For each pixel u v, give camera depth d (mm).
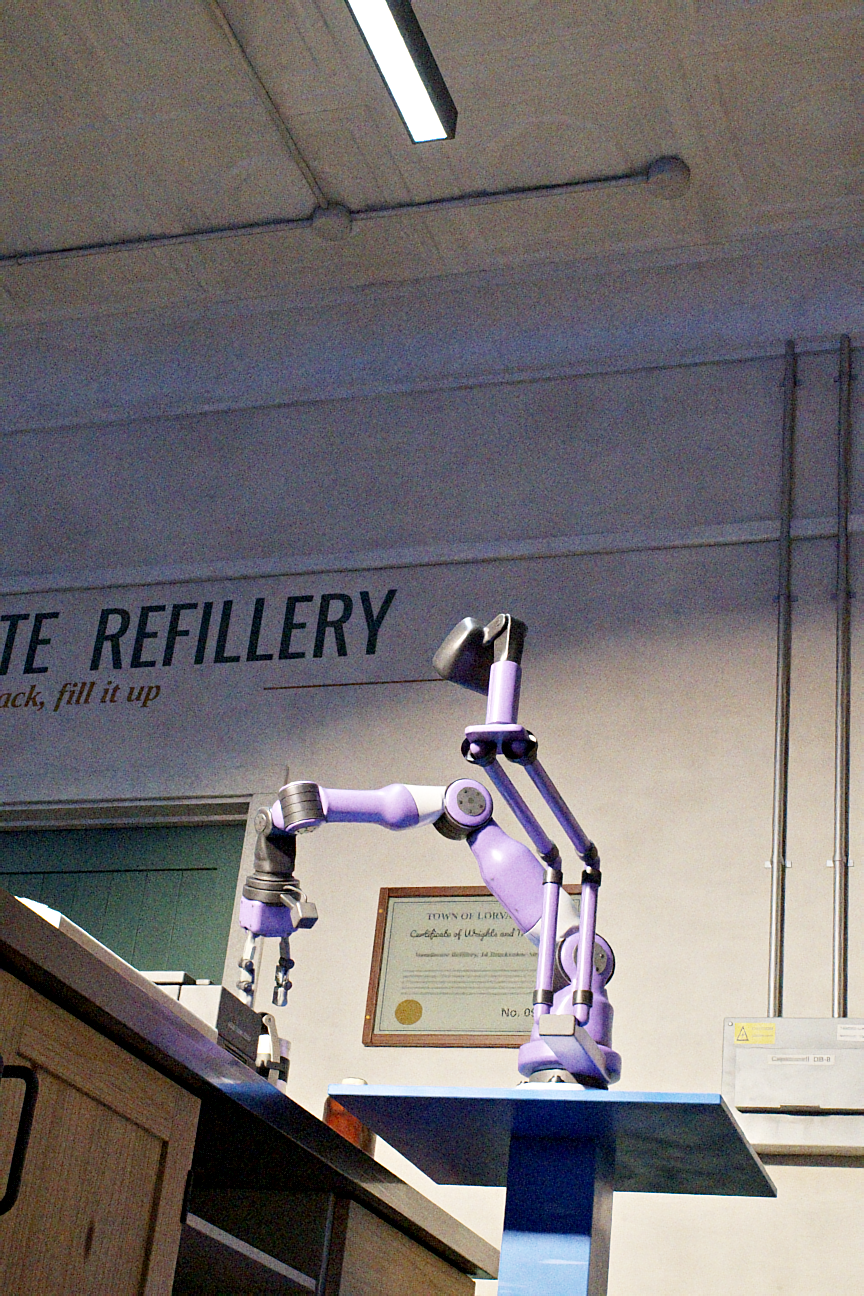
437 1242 2535
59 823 4615
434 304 4726
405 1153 2399
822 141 4138
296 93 4181
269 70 4130
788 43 3919
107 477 4966
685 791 4095
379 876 4221
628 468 4503
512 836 4169
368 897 4206
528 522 4519
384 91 4140
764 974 3867
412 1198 2436
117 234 4661
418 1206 2454
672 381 4576
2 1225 1625
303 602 4608
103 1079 1782
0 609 4876
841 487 4275
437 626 4465
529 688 4320
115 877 4550
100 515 4916
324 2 3933
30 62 4172
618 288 4595
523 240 4531
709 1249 3660
